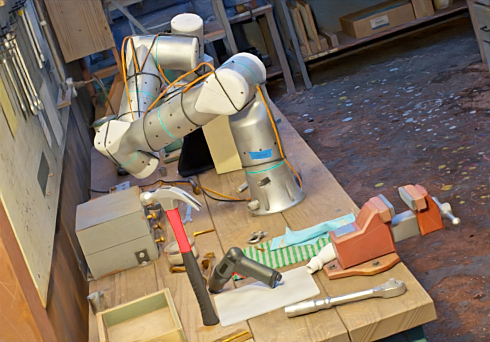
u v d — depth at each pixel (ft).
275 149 9.873
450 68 24.336
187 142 11.969
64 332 8.263
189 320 8.254
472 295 13.592
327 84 26.459
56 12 16.332
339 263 8.195
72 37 16.454
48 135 10.749
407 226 8.126
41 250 8.026
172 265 9.288
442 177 17.926
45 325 6.987
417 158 19.223
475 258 14.588
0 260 6.523
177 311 8.490
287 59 28.531
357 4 28.569
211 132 11.510
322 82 26.813
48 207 9.126
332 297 7.846
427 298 7.349
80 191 12.740
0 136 7.906
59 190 10.852
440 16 28.925
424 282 14.392
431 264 14.857
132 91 10.650
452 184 17.479
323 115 23.881
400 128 21.222
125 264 9.724
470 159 18.320
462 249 14.997
